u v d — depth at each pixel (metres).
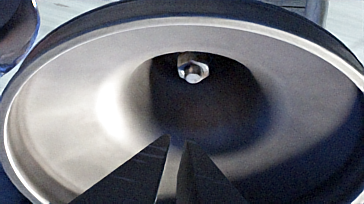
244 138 0.295
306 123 0.283
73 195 0.303
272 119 0.287
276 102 0.281
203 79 0.304
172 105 0.301
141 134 0.297
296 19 0.249
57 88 0.274
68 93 0.277
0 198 0.660
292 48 0.258
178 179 0.224
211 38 0.260
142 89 0.296
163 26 0.255
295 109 0.280
